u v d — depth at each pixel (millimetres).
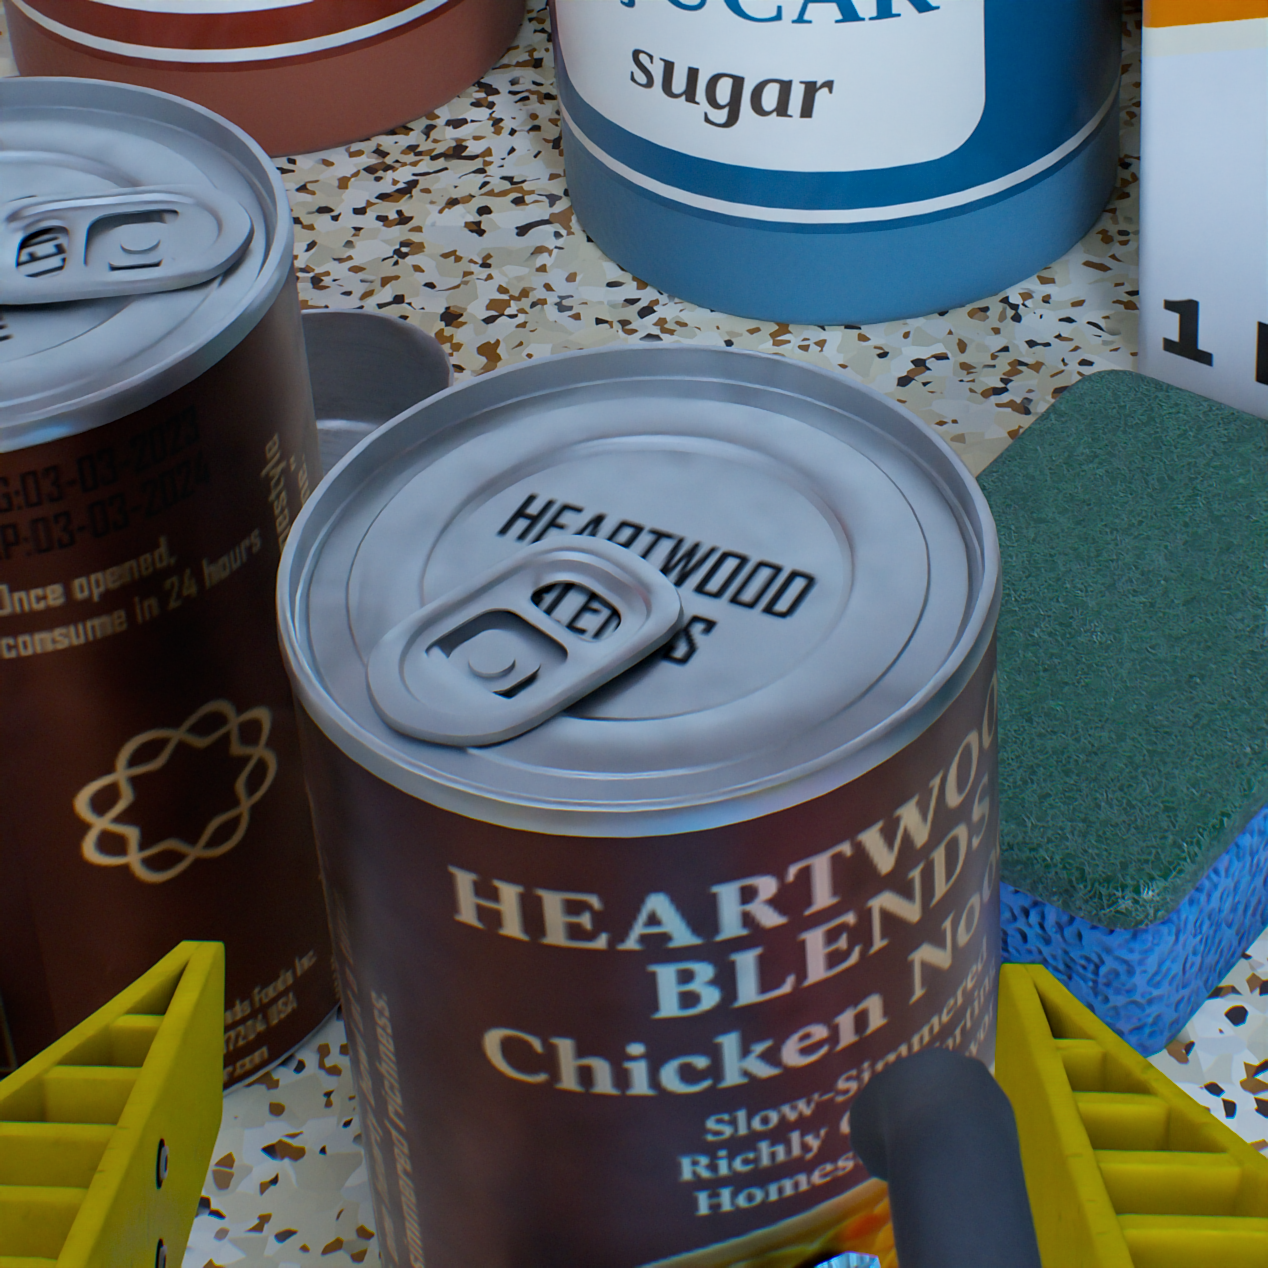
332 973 495
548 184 660
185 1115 324
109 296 442
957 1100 145
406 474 413
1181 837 474
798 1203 402
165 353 434
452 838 374
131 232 453
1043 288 627
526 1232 405
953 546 399
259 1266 466
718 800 365
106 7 656
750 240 612
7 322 441
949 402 603
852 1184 404
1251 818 485
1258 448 538
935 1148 142
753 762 373
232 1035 483
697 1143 393
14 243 453
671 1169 395
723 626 390
